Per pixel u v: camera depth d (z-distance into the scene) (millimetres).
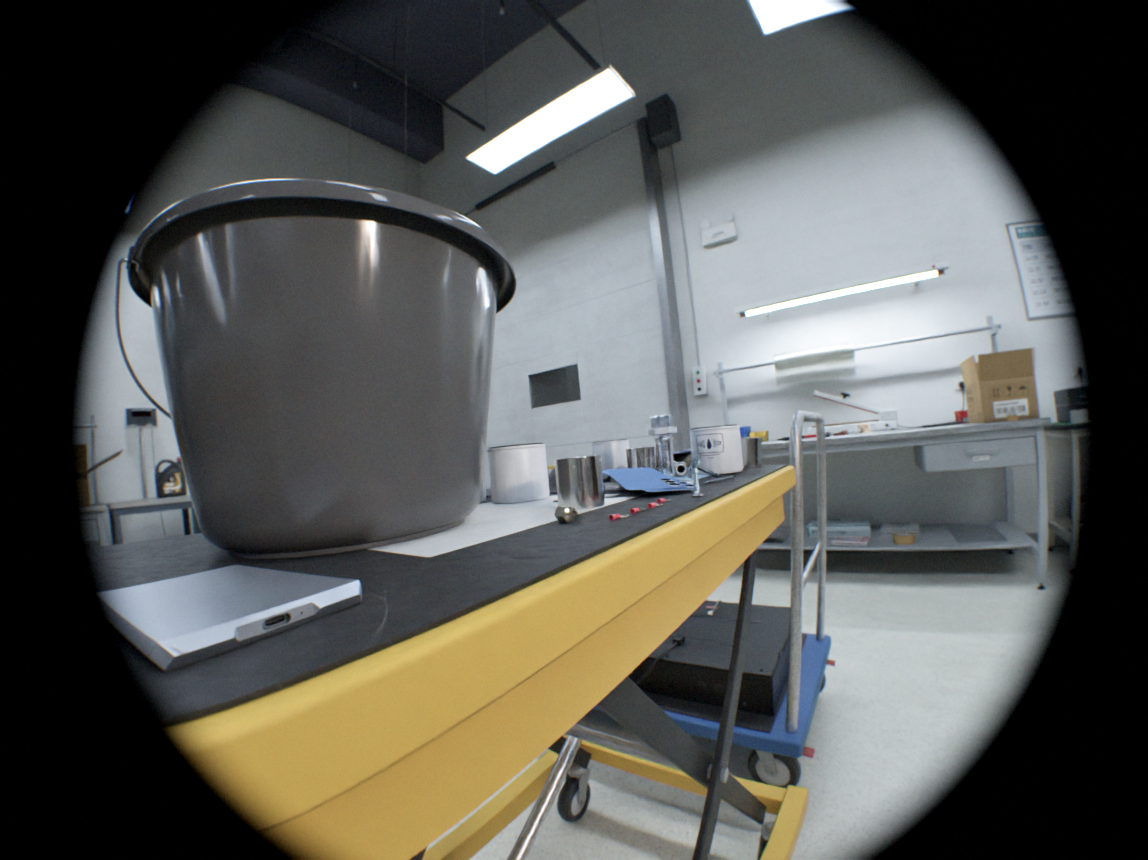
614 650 273
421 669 141
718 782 496
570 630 207
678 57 3391
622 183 3755
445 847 686
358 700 122
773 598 2224
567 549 258
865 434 2209
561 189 4131
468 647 158
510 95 4480
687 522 341
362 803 135
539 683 215
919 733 1029
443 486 344
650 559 281
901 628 1665
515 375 4380
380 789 141
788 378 3065
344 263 277
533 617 187
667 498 451
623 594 250
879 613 1845
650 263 3556
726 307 3295
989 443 1823
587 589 222
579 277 3957
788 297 2728
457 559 259
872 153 2657
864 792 874
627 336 3649
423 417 323
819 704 1268
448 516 355
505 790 838
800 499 894
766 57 2989
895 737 1041
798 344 3017
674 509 373
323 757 111
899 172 2575
